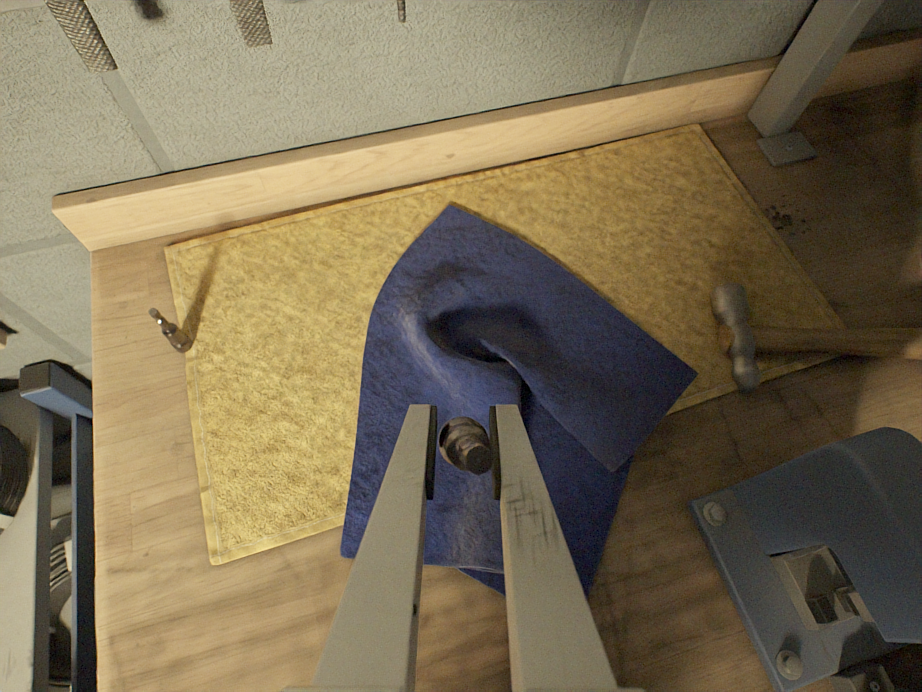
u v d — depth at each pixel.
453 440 0.151
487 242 0.540
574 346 0.492
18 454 0.663
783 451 0.462
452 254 0.532
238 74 0.443
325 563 0.414
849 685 0.369
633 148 0.606
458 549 0.406
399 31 0.451
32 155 0.451
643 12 0.505
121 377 0.476
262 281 0.517
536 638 0.106
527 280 0.522
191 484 0.437
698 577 0.416
